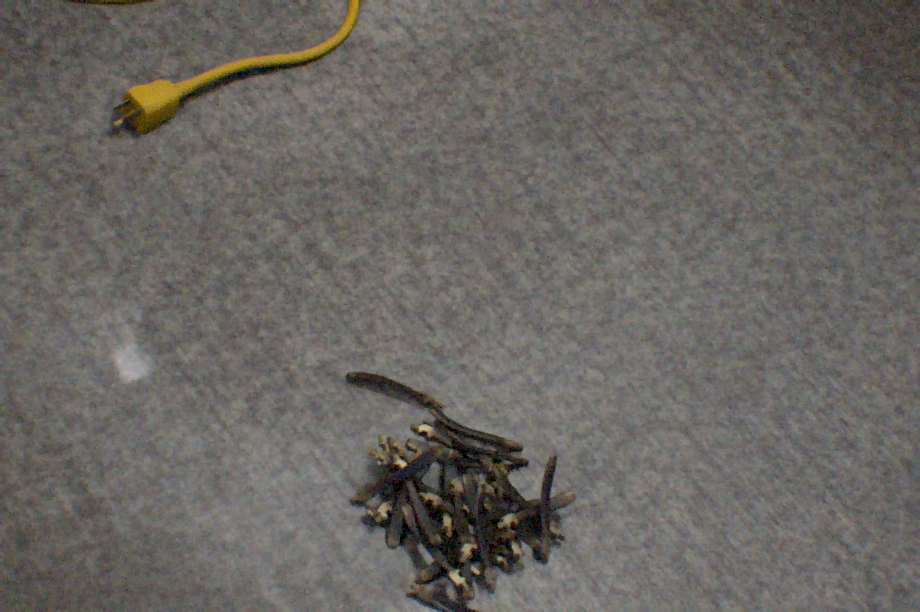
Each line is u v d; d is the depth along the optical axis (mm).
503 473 1607
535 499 1634
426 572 1571
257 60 1829
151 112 1754
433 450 1590
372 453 1597
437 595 1560
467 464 1633
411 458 1608
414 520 1584
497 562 1595
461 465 1635
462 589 1562
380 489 1596
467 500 1616
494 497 1617
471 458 1649
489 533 1586
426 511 1604
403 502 1591
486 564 1579
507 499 1612
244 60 1824
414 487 1594
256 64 1829
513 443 1661
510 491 1607
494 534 1584
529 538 1593
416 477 1611
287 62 1845
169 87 1773
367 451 1596
